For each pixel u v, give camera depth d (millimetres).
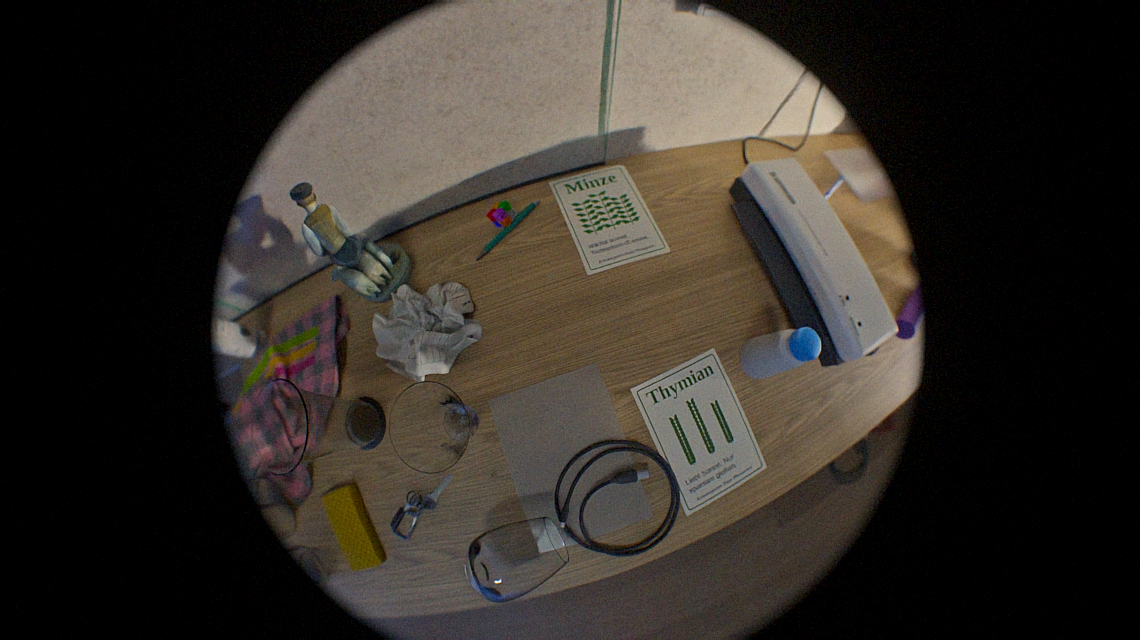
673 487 321
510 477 336
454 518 322
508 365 372
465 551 310
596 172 448
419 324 375
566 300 393
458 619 956
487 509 325
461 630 940
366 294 354
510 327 385
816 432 332
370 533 306
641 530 313
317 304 408
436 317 381
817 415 338
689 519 314
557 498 321
